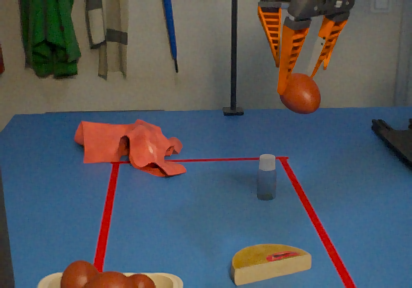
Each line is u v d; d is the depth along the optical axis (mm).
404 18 2480
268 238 1141
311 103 930
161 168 1476
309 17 865
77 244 1122
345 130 1758
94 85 2522
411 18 2482
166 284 940
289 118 1873
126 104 2554
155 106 2563
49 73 2497
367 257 1071
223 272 1028
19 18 2420
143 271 1032
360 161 1520
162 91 2544
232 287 984
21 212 1251
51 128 1789
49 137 1710
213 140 1679
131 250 1101
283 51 898
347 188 1361
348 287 980
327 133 1732
